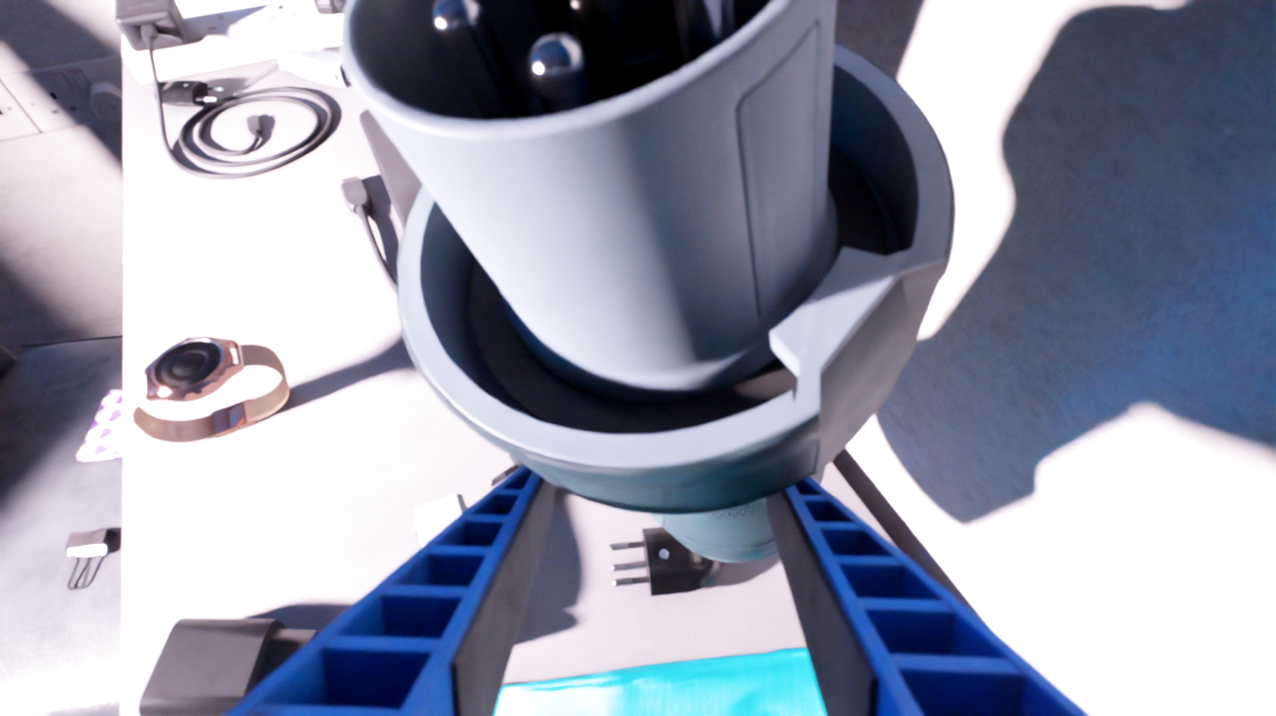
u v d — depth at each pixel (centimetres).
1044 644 30.9
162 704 28.6
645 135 7.5
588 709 30.1
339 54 65.4
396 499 37.5
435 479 38.3
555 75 8.2
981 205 26.0
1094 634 28.0
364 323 46.0
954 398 30.8
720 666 31.5
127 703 30.9
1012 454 28.8
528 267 10.1
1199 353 20.6
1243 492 20.8
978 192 25.9
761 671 31.5
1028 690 8.1
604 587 34.4
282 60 66.1
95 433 69.7
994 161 24.8
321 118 62.3
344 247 51.0
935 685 8.3
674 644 32.7
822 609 10.6
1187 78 18.6
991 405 28.9
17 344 117.9
